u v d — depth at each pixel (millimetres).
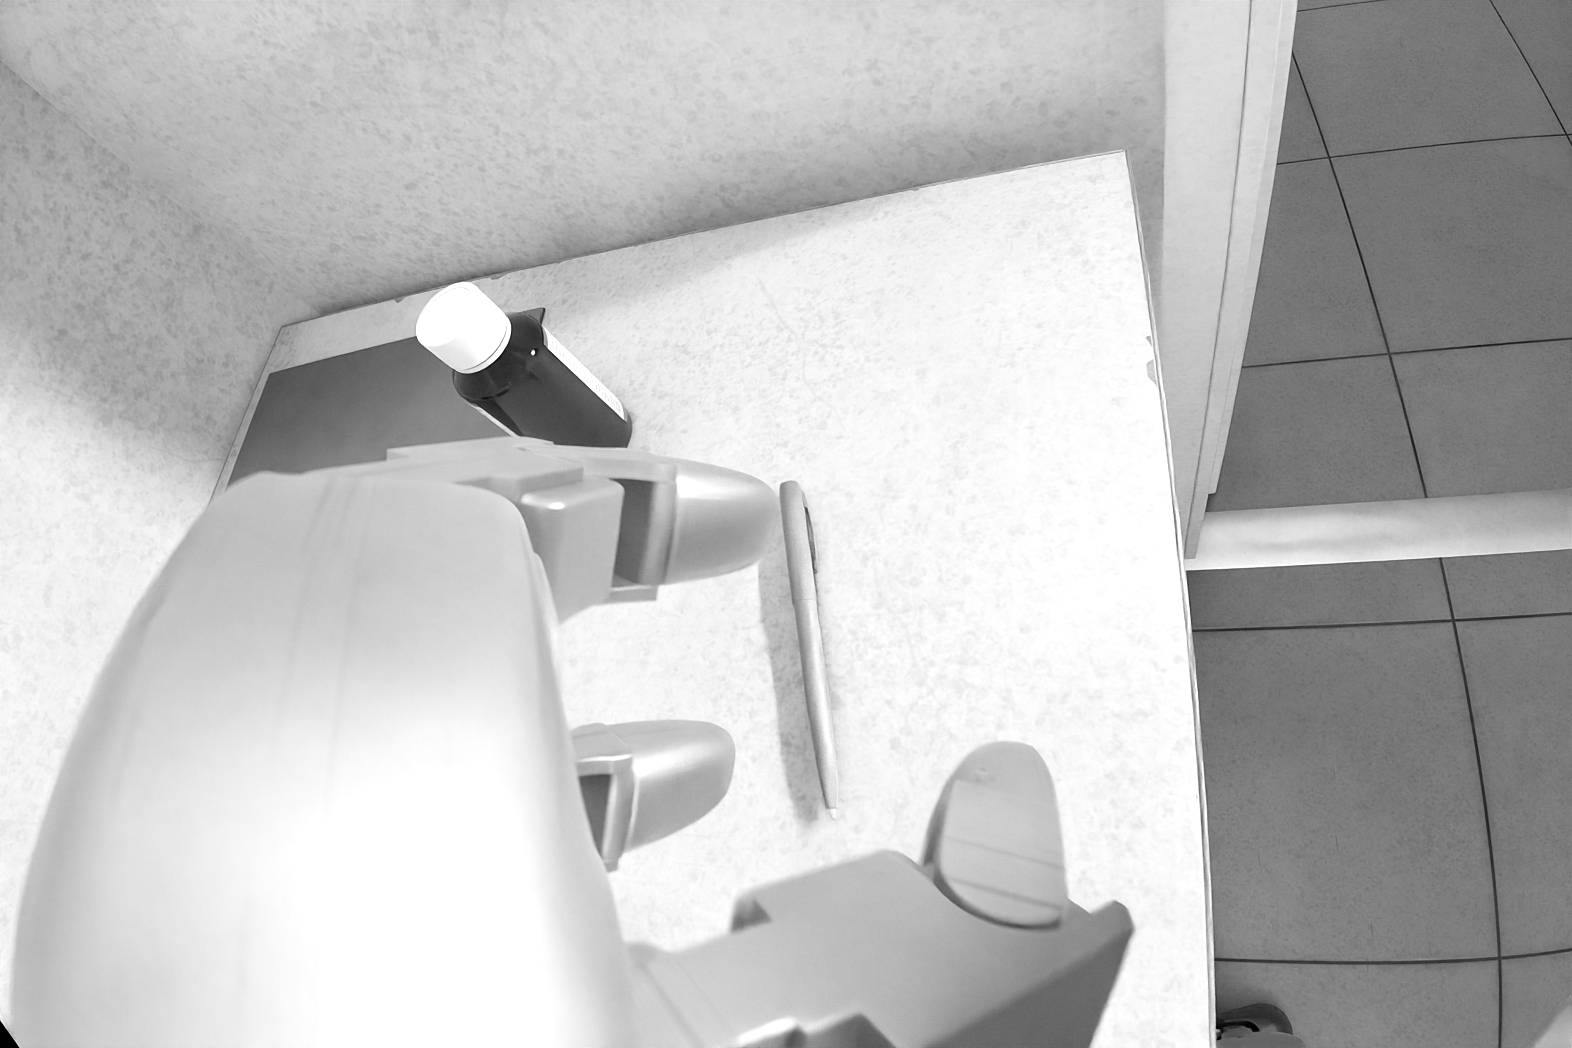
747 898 81
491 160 439
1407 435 1049
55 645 401
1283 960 856
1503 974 761
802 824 282
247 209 485
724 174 436
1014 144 400
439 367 458
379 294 560
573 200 463
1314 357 1142
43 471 402
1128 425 303
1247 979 861
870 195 441
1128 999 226
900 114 390
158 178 460
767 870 279
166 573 58
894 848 268
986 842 92
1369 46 1335
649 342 410
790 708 302
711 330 399
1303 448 1095
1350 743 926
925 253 373
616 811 155
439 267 528
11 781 369
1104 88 364
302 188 466
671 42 364
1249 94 441
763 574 330
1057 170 367
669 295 420
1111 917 81
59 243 412
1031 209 362
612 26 358
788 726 299
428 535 73
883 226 389
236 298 523
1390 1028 785
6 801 364
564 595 117
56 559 406
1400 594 973
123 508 445
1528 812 820
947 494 317
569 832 54
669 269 429
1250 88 437
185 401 486
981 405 328
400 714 52
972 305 351
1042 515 300
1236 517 1084
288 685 50
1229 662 1016
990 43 350
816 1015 63
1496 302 1074
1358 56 1334
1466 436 1019
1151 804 247
